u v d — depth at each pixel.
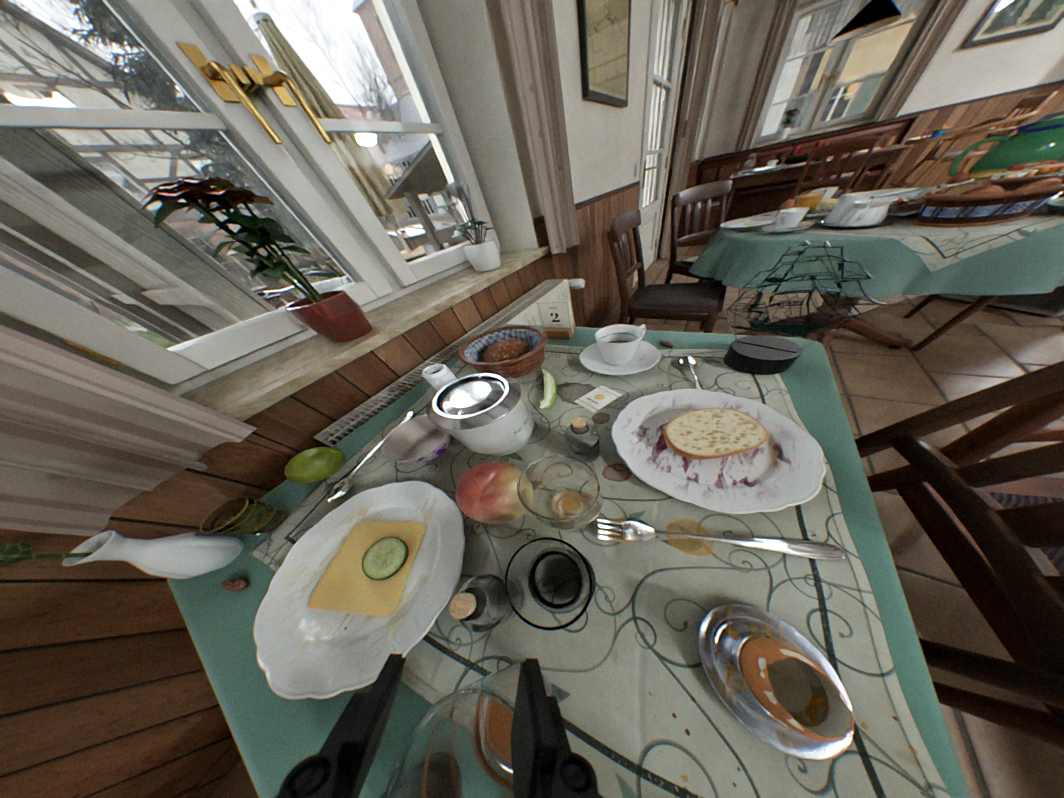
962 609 0.593
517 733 0.097
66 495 0.289
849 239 0.767
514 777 0.089
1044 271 0.640
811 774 0.145
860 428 0.980
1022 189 0.623
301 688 0.199
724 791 0.146
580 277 1.462
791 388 0.366
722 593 0.211
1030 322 1.243
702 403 0.359
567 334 0.587
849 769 0.145
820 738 0.128
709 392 0.364
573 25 0.868
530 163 0.880
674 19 1.681
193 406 0.343
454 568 0.247
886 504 0.777
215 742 0.561
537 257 1.001
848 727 0.131
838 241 0.779
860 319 1.213
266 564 0.302
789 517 0.244
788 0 2.423
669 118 2.049
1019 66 2.303
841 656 0.175
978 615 0.582
